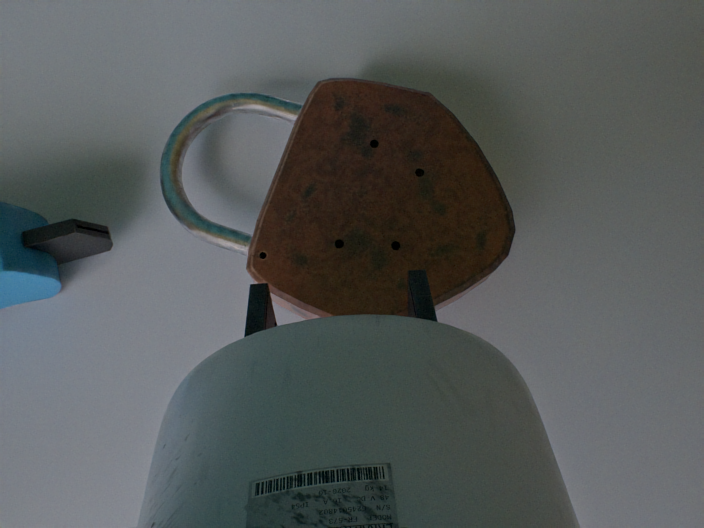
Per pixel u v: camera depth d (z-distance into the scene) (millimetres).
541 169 187
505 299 178
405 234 162
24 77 197
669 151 188
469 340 108
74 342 176
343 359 97
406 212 164
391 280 159
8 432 170
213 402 98
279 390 94
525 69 195
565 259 180
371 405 90
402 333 103
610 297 177
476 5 201
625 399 171
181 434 98
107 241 171
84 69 197
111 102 194
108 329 177
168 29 200
